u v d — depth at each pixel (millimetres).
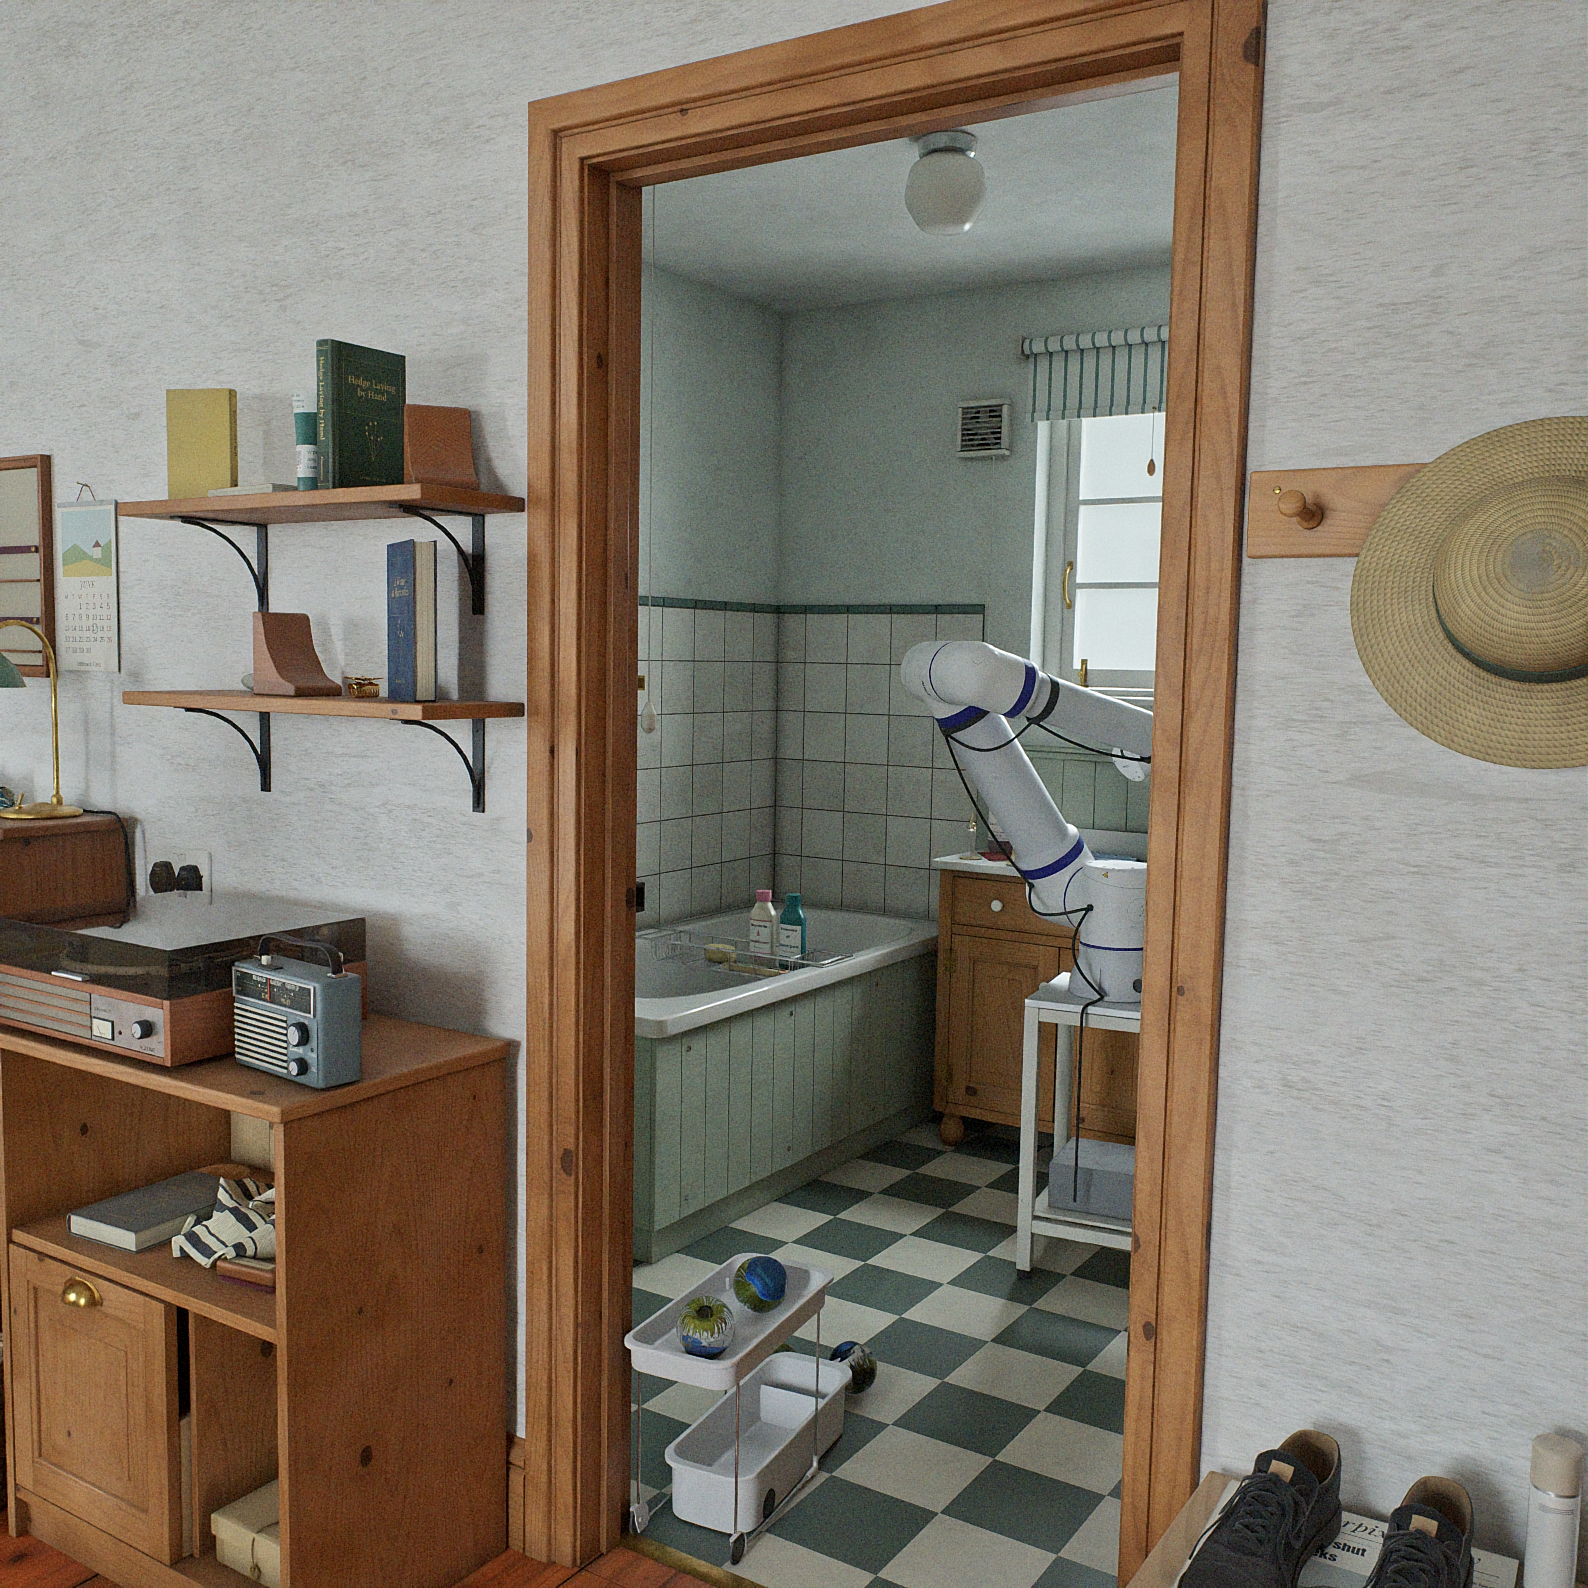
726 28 1930
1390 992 1574
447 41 2187
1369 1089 1593
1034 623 4384
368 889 2401
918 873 4612
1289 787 1616
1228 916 1661
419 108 2226
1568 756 1395
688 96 1943
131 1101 2416
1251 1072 1659
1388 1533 1417
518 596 2187
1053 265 4110
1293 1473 1504
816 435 4710
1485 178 1474
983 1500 2454
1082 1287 3295
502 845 2238
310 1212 1937
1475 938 1527
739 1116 3589
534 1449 2259
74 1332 2184
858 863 4724
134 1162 2428
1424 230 1507
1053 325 4268
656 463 4272
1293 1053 1633
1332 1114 1615
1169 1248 1701
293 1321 1926
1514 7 1450
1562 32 1430
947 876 4151
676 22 1971
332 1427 1992
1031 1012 3275
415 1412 2116
